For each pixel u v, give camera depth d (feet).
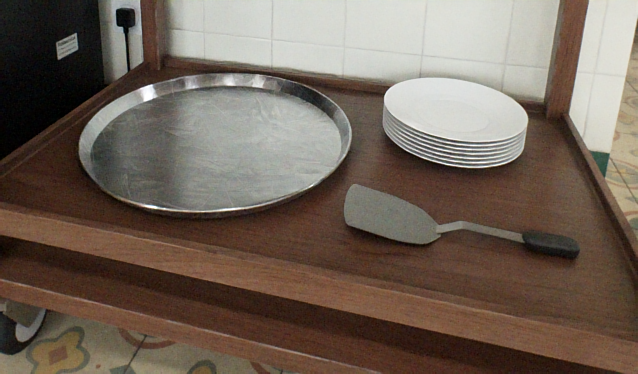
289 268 1.726
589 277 1.786
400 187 2.256
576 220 2.071
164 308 1.972
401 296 1.642
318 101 2.970
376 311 1.679
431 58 3.246
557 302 1.680
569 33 2.752
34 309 2.318
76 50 3.375
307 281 1.716
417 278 1.764
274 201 2.037
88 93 3.539
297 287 1.733
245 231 1.968
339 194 2.199
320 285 1.708
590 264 1.844
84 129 2.533
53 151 2.470
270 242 1.915
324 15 3.348
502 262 1.844
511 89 3.172
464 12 3.126
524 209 2.130
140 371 2.246
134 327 1.969
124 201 2.028
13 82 2.864
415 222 2.003
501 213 2.103
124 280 2.098
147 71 3.413
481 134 2.402
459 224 1.963
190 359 2.305
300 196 2.181
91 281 2.090
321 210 2.096
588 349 1.529
